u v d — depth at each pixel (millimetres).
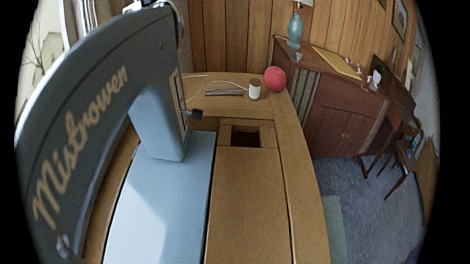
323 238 143
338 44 811
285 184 205
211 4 806
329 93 638
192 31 925
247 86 370
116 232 143
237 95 342
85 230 163
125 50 74
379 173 855
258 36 920
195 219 175
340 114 702
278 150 244
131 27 75
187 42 912
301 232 155
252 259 142
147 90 119
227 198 193
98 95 54
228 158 235
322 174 1040
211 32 929
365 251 516
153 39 109
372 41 645
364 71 752
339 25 717
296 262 132
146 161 228
